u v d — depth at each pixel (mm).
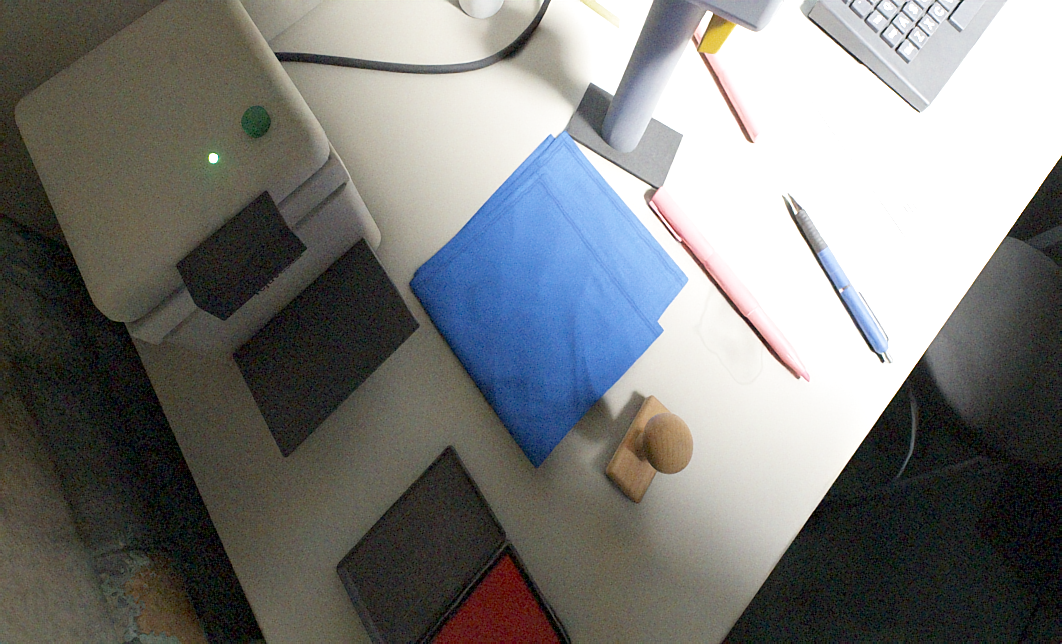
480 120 399
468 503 310
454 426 327
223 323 281
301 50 421
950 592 1108
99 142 241
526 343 339
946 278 356
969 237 365
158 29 262
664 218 371
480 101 404
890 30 398
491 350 336
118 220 228
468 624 280
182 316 253
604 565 301
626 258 359
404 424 327
